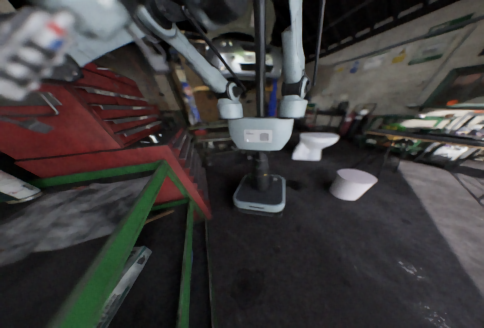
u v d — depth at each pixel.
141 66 4.827
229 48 2.093
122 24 0.138
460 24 1.773
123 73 4.781
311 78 4.217
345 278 0.694
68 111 0.361
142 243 0.510
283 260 0.785
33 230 0.268
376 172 1.735
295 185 1.516
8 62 0.114
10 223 0.287
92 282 0.162
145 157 0.509
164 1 0.294
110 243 0.202
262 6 0.454
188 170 0.708
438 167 1.806
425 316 0.563
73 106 0.358
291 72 0.480
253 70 2.408
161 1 0.289
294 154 2.222
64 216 0.283
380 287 0.656
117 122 0.446
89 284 0.159
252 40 4.362
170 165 0.570
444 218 1.025
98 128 0.408
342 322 0.555
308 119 4.893
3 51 0.107
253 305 0.611
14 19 0.127
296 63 0.450
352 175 1.183
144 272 0.418
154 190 0.376
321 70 3.824
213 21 0.216
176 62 3.003
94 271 0.168
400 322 0.550
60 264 0.206
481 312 0.568
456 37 1.847
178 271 0.417
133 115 0.620
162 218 0.624
